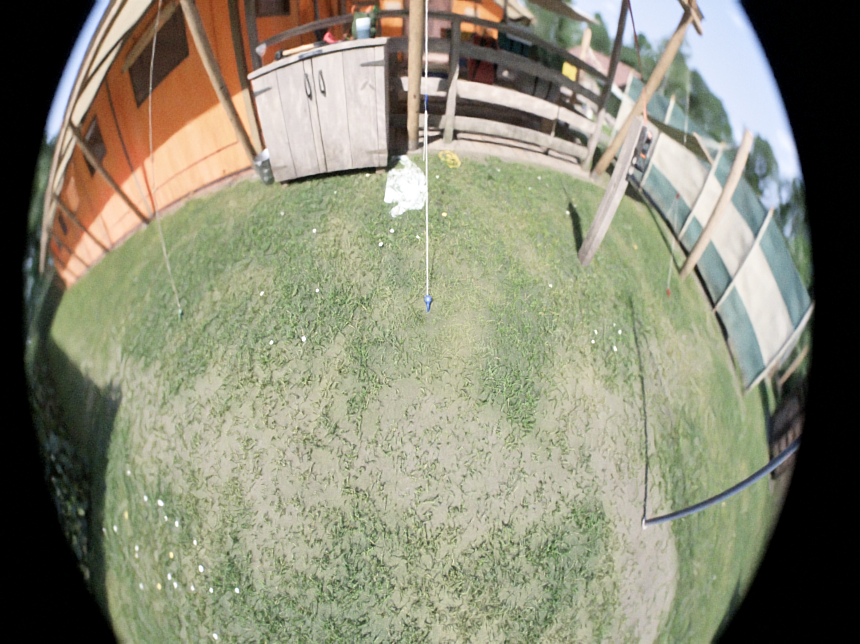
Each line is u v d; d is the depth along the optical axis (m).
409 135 1.627
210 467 0.544
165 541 0.302
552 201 1.497
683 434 0.568
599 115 1.545
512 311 0.969
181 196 1.626
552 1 3.019
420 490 0.620
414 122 1.525
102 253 1.361
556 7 2.972
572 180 1.746
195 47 0.759
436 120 1.752
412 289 1.003
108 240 1.325
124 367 0.607
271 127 1.144
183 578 0.259
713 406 0.578
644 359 0.833
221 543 0.414
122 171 0.946
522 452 0.667
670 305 1.044
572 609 0.353
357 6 4.129
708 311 1.060
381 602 0.429
